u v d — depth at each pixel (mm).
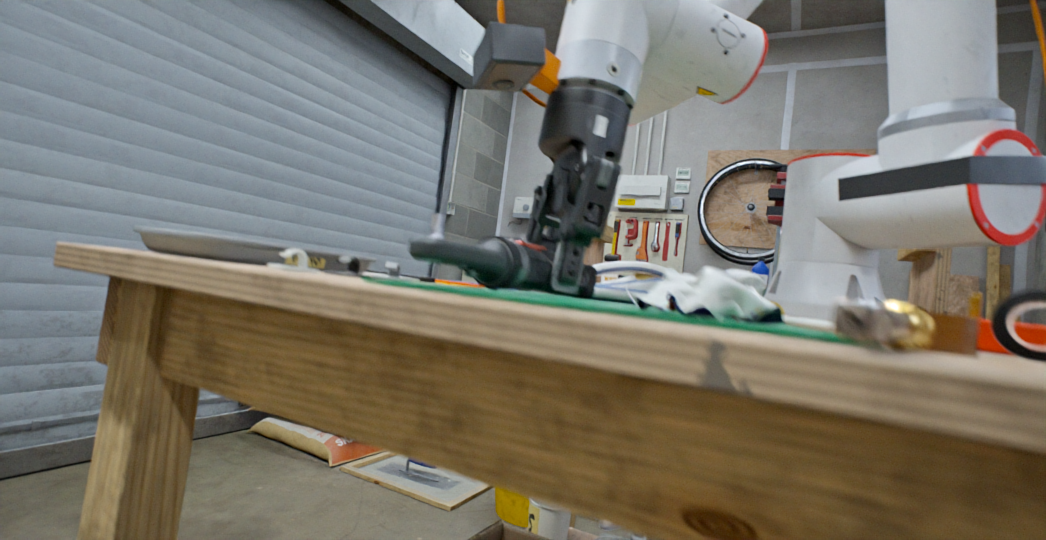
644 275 731
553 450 233
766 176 3438
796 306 651
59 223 1747
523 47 418
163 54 1997
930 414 141
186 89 2082
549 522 999
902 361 147
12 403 1663
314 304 251
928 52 542
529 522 1025
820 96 3356
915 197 544
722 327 221
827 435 187
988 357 277
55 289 1745
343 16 2757
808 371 155
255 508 1652
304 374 308
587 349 187
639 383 219
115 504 360
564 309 245
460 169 3836
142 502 372
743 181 3500
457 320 213
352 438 287
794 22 3371
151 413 372
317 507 1710
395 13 2703
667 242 3681
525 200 4156
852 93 3276
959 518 169
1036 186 528
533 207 511
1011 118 522
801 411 192
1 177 1617
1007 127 521
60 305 1760
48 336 1735
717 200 3563
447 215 3744
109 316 390
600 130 430
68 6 1740
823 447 187
